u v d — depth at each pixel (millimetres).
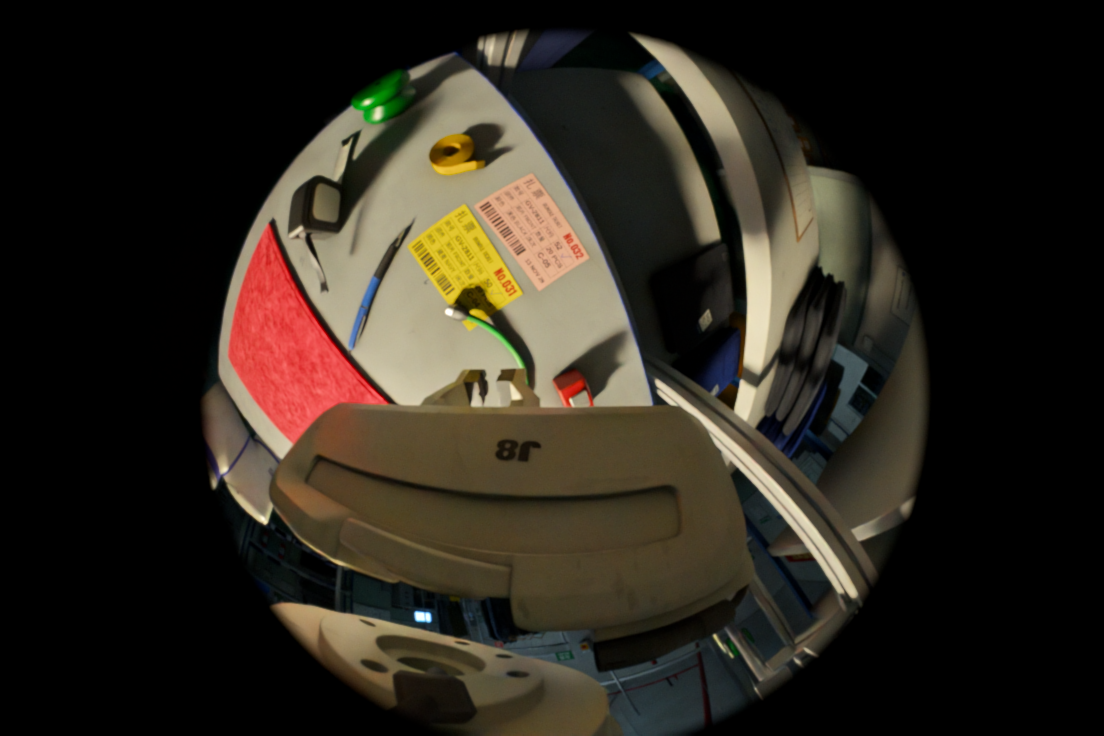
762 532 2351
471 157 87
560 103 138
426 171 82
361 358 149
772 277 128
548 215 149
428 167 80
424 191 95
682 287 439
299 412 121
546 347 225
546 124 178
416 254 127
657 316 537
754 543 2490
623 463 58
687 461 57
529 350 220
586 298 209
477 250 148
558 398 267
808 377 177
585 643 893
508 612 1356
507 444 62
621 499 51
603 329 236
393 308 143
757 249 121
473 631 3135
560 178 128
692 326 520
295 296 69
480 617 3552
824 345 126
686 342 548
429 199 102
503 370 117
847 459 172
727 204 795
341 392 148
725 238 1011
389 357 164
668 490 52
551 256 173
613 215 351
